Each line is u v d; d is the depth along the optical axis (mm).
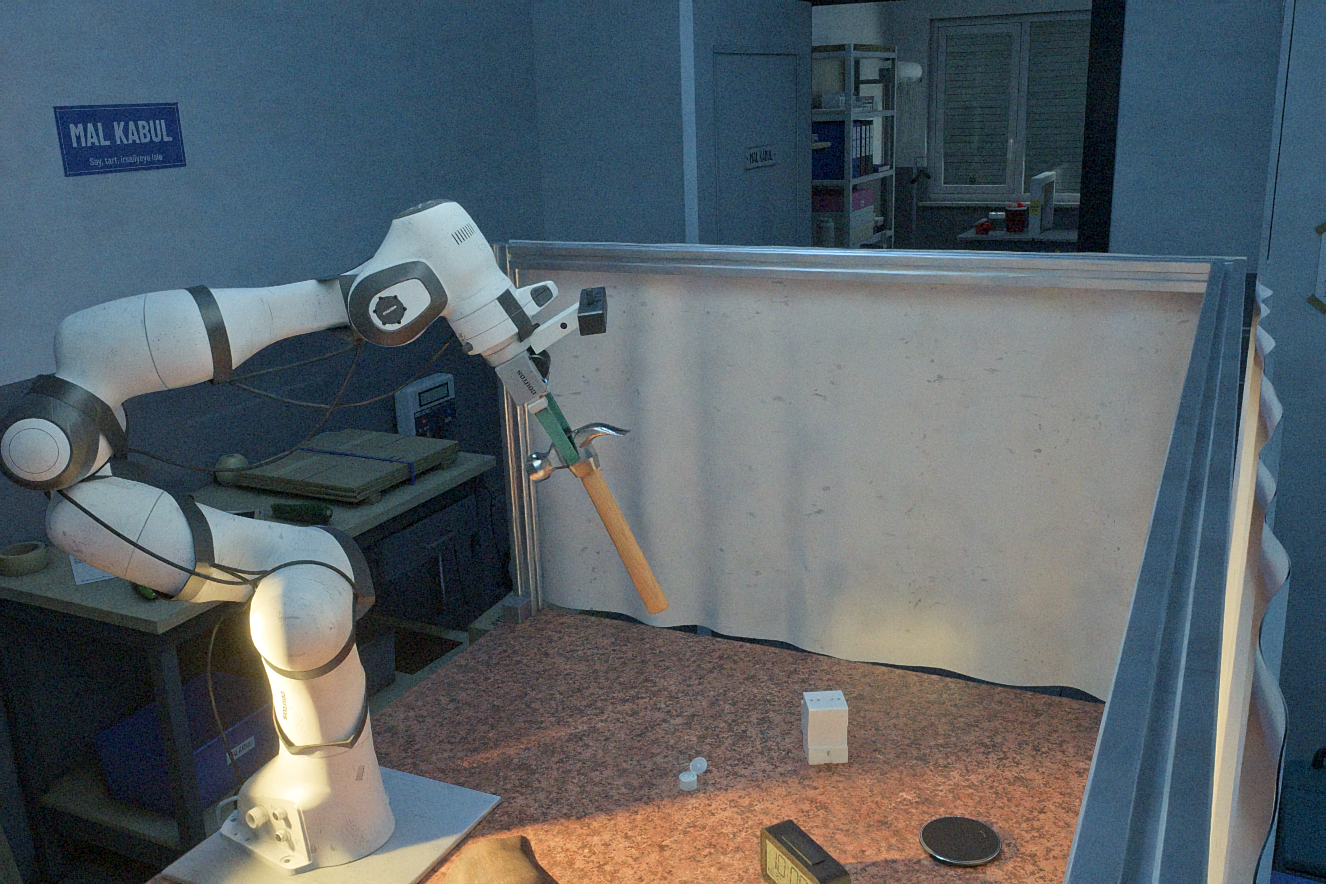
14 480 1264
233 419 3319
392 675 3305
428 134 3958
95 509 1335
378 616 3748
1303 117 2606
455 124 4081
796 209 3998
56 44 2737
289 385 3499
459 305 1370
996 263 1651
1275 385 2772
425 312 1347
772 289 1870
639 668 1961
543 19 4406
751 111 3584
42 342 2777
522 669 1972
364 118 3675
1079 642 1823
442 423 3986
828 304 1828
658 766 1674
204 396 3220
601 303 1388
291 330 1442
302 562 1379
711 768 1664
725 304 1906
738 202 3562
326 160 3546
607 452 2087
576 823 1550
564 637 2083
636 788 1623
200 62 3103
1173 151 3585
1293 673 2925
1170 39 3510
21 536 2776
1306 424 2765
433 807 1580
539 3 4396
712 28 3289
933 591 1893
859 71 7721
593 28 4326
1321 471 2777
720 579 2047
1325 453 2763
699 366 1967
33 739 2794
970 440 1797
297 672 1370
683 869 1451
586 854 1486
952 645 1902
